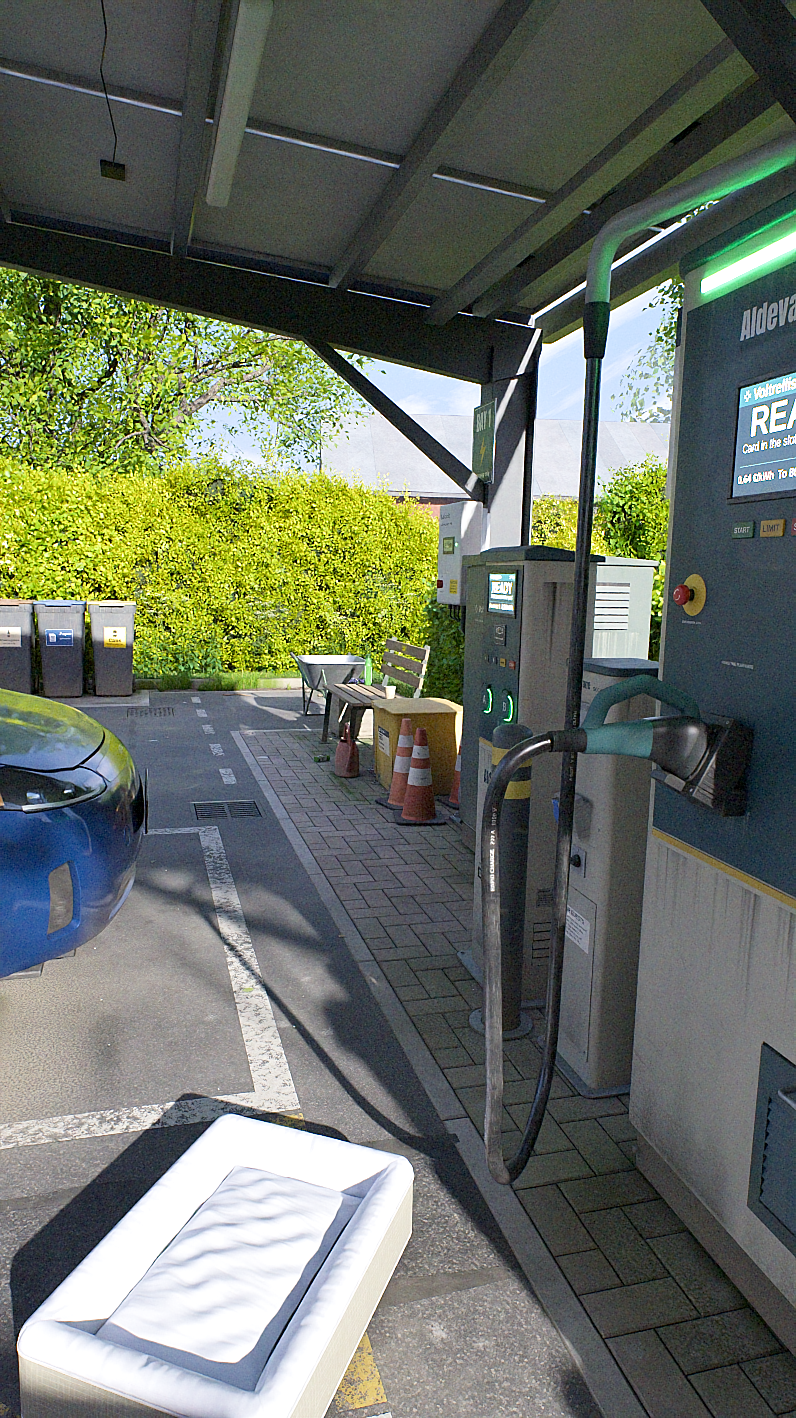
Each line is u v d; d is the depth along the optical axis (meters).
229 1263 1.572
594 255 1.806
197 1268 1.557
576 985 2.404
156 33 2.574
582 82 2.593
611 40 2.391
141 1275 1.573
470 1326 1.606
